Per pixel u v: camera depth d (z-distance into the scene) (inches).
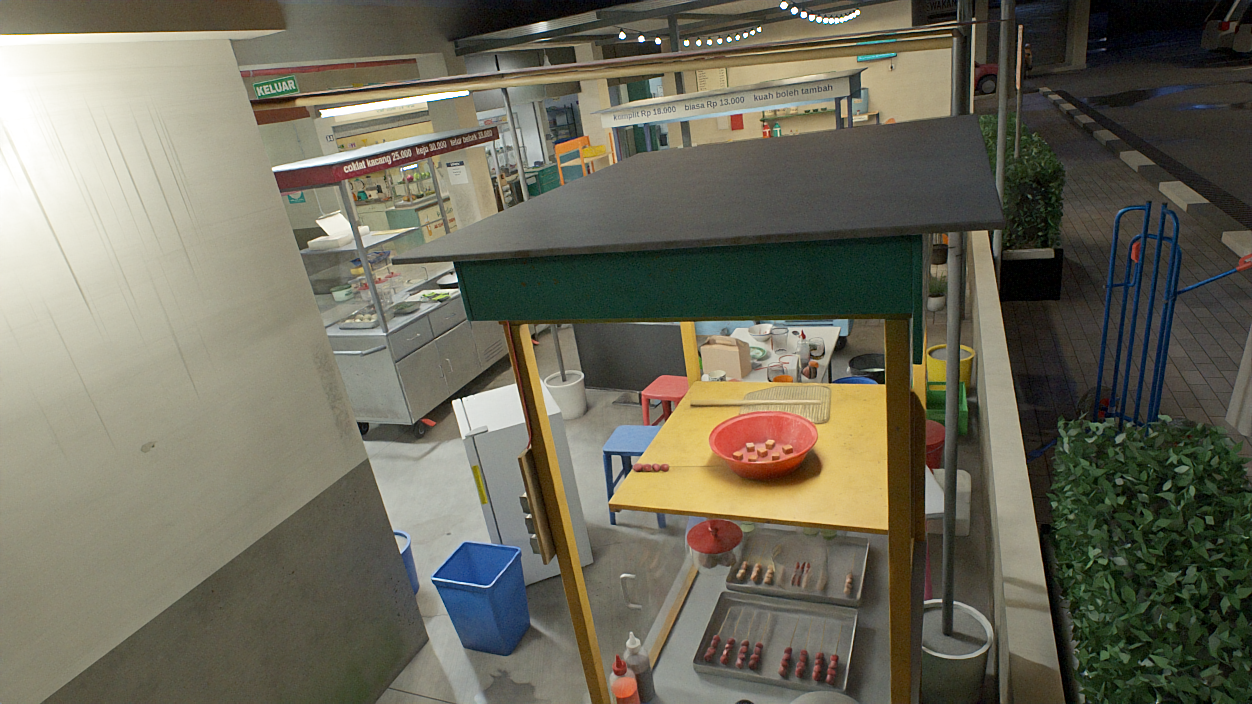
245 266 93.93
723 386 80.25
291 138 367.60
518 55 307.94
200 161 87.99
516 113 536.03
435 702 114.90
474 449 125.32
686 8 219.60
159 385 83.85
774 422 66.54
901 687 48.66
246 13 86.79
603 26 231.02
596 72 84.63
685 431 71.80
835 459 62.74
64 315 74.61
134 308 81.10
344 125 378.62
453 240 46.80
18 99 70.50
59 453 74.38
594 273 41.41
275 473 98.68
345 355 199.45
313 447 104.58
